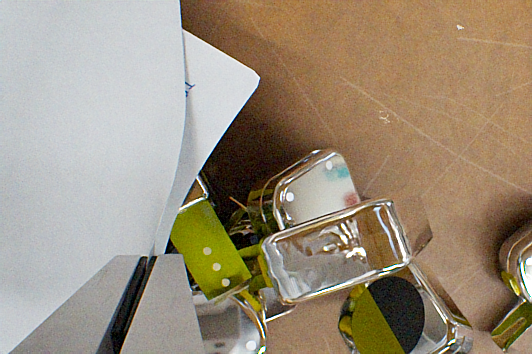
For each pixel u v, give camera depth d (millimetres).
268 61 213
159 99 151
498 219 265
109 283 118
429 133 244
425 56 237
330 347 242
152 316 110
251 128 214
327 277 129
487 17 246
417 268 195
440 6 236
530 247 244
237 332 176
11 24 148
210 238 169
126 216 149
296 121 220
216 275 170
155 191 144
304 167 190
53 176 148
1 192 143
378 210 128
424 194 247
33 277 146
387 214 130
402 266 131
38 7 152
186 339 104
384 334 189
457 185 253
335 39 221
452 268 259
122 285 118
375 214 128
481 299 268
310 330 237
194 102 155
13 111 145
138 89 152
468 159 253
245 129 213
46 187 147
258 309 185
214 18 203
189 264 168
